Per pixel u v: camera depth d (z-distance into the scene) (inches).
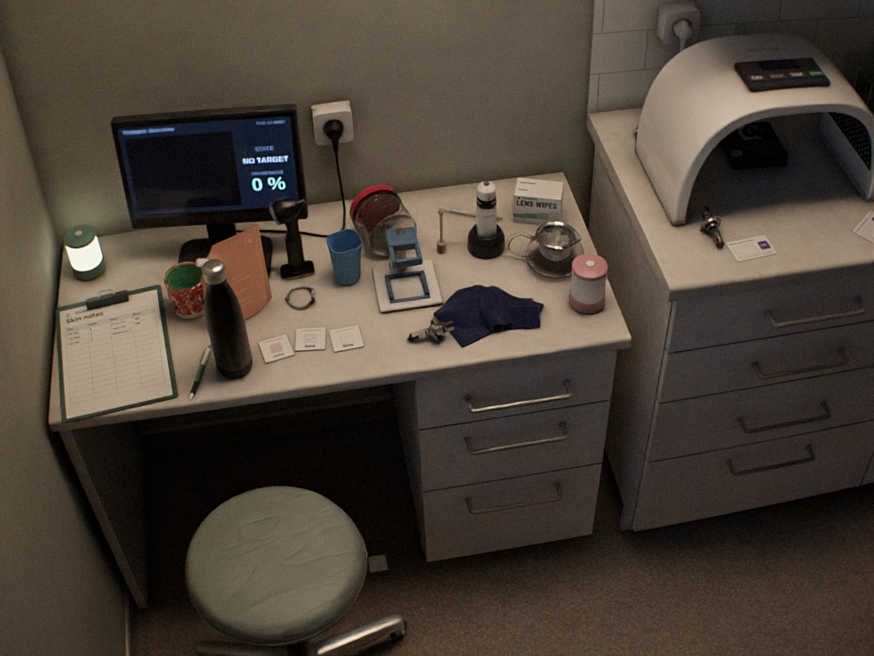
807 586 102.00
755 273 80.40
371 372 83.10
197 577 80.63
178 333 86.31
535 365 85.70
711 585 102.68
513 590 103.15
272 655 93.92
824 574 102.81
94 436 91.28
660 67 92.15
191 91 86.29
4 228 76.52
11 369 73.86
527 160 97.45
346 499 110.78
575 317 86.53
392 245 86.22
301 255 89.13
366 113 90.98
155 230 94.91
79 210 92.29
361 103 90.19
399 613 101.70
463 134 94.26
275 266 91.30
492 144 95.54
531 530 101.88
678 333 83.64
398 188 97.16
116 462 99.05
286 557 81.47
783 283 81.21
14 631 63.97
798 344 87.29
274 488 86.34
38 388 80.70
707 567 104.09
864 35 92.83
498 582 103.80
